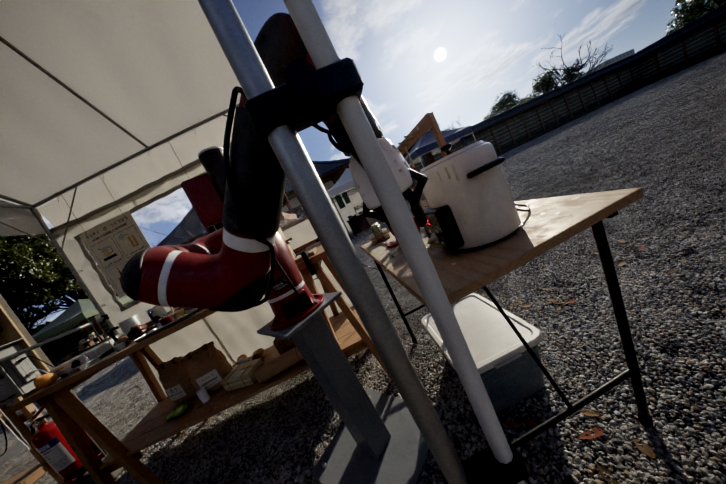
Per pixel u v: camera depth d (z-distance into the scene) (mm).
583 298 1071
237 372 1225
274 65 266
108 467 1076
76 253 1471
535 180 3967
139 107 1219
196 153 1540
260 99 163
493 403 766
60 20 845
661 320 797
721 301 750
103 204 1501
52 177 1304
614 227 1502
